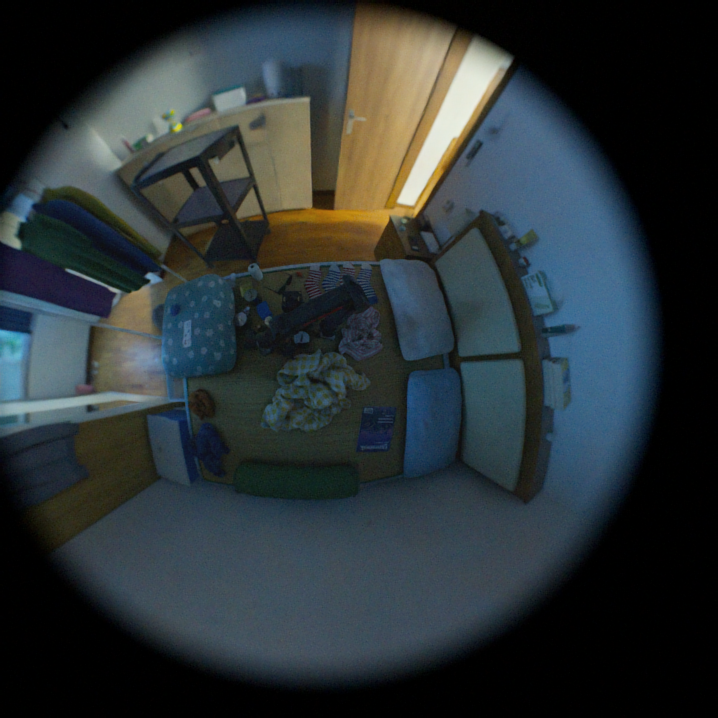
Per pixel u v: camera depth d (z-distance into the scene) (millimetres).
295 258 1400
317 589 197
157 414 728
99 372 1212
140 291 1383
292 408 661
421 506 469
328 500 643
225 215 721
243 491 513
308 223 1475
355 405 724
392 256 1023
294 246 1423
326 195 1564
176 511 428
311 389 652
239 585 184
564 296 212
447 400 611
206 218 723
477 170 368
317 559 311
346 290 339
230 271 1386
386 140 691
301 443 696
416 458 580
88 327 1212
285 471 591
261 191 1160
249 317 759
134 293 1382
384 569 236
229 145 477
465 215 491
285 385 686
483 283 482
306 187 1189
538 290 269
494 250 403
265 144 704
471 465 516
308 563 295
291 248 1419
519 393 342
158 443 640
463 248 540
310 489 522
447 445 560
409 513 453
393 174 1031
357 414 718
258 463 676
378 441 690
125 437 495
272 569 263
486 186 373
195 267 1406
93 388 1165
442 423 594
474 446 528
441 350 691
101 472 290
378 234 1460
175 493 547
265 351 517
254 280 819
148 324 1312
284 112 482
